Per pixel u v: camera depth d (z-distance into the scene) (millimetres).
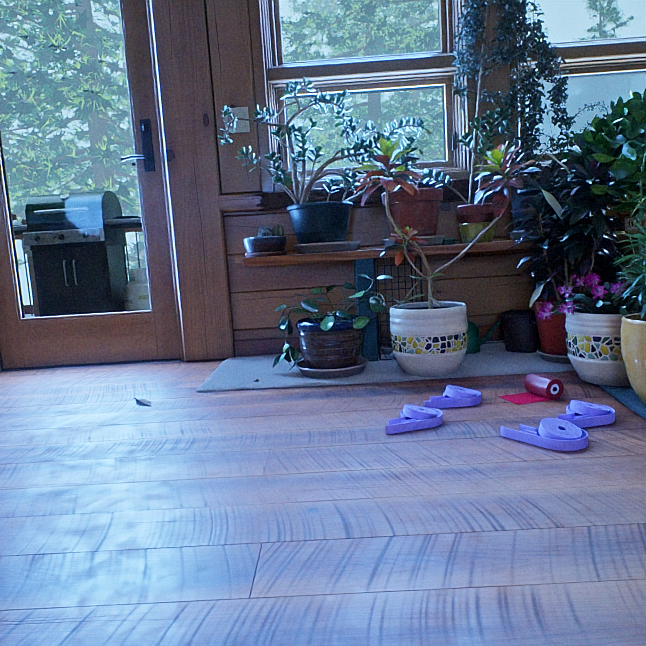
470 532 979
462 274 2745
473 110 2621
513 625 736
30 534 1076
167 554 971
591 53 2608
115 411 1938
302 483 1233
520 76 2712
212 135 2637
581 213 1973
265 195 2663
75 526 1098
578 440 1318
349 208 2466
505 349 2513
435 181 2434
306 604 808
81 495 1245
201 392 2133
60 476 1366
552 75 2709
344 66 2636
